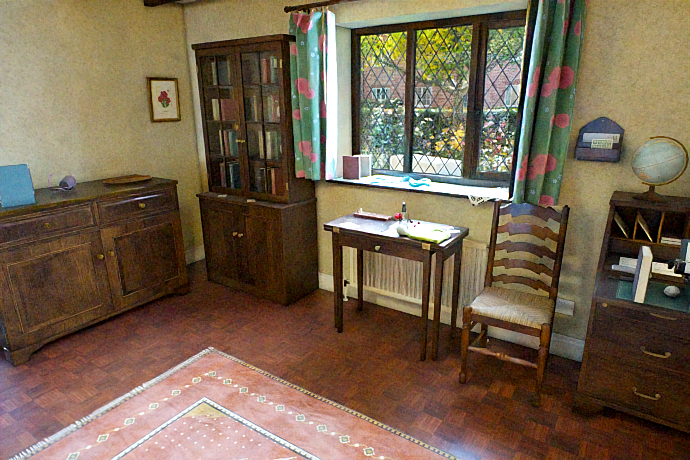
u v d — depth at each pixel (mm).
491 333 2847
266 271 3310
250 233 3307
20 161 2932
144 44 3506
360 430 2052
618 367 2000
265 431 2051
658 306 1601
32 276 2582
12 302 2521
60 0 2980
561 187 2415
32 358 2662
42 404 2257
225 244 3508
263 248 3266
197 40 3731
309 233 3387
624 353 1972
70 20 3048
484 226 2715
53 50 2991
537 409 2186
